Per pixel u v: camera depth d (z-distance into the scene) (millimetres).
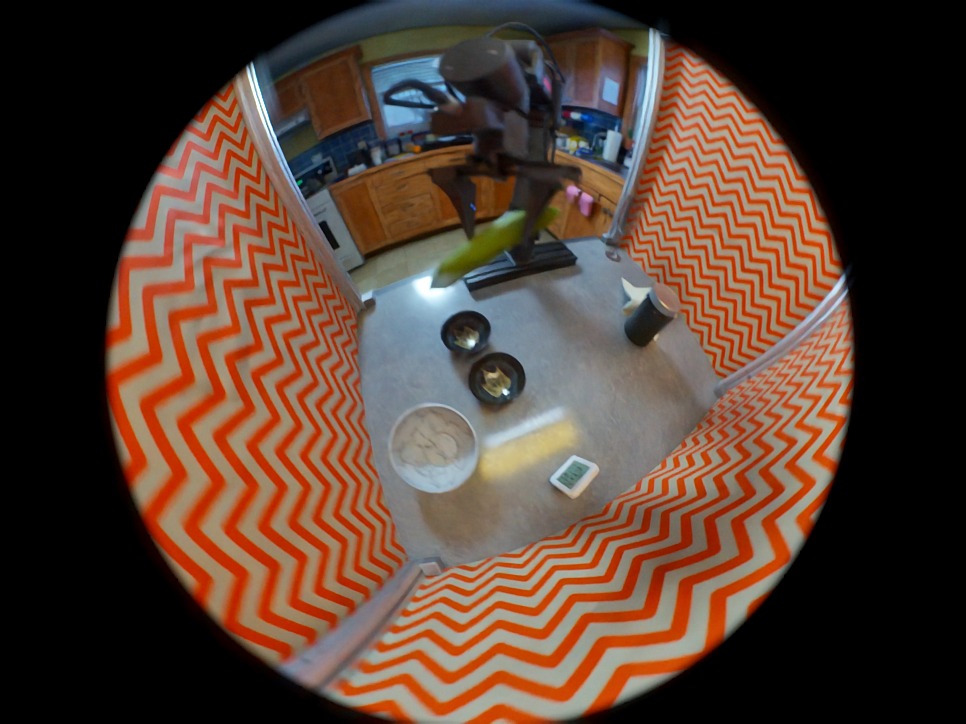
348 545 155
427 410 319
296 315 233
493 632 76
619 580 89
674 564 64
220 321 94
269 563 52
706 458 172
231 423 89
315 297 296
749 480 64
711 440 199
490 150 137
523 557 216
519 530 266
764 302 153
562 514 271
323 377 270
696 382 343
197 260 55
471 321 421
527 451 326
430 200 1558
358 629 55
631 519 180
